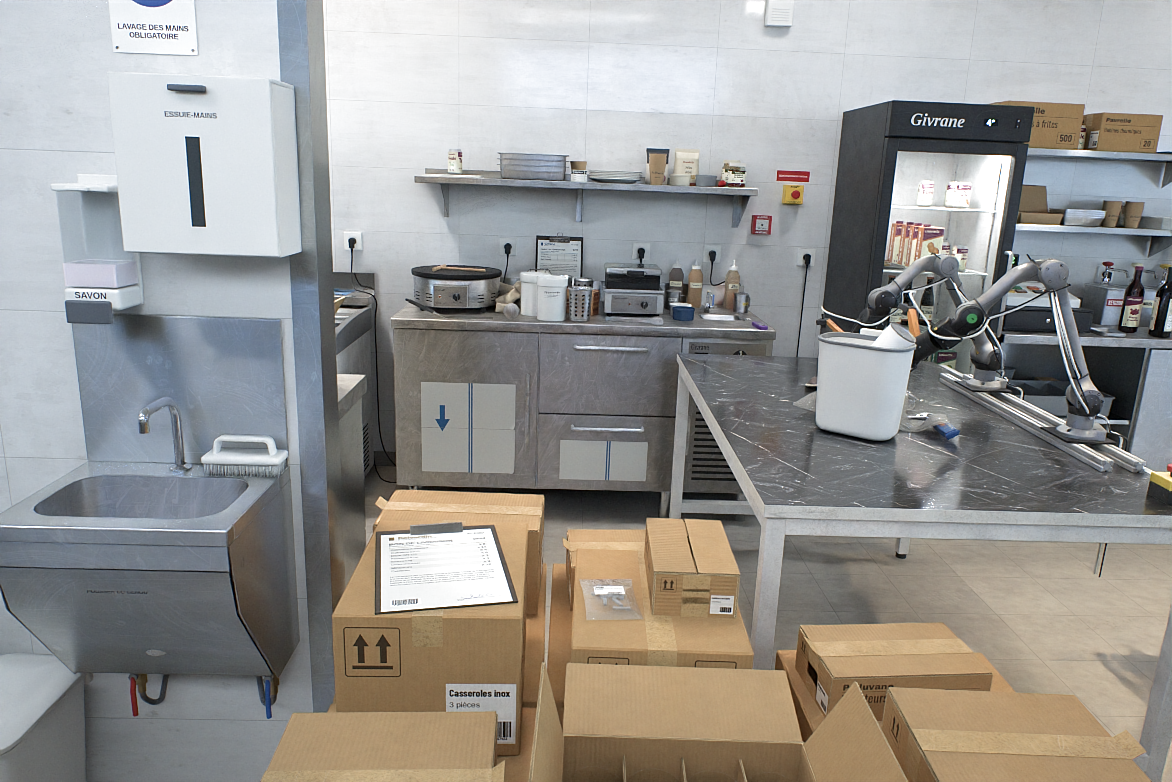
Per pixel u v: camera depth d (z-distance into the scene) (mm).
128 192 1429
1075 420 2221
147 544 1381
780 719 1270
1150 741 1955
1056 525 1804
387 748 1152
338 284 4086
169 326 1610
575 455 3627
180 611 1444
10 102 1512
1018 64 3951
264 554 1562
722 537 1603
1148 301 3978
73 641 1527
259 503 1528
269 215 1446
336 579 1804
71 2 1474
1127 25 3922
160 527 1381
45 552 1381
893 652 1501
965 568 3416
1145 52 3955
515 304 3492
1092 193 4112
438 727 1200
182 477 1610
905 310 2406
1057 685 2620
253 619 1514
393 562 1494
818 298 4200
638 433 3613
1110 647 2853
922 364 3267
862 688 1432
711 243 4115
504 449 3611
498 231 4069
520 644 1348
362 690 1353
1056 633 2933
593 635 1402
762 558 1815
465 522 1686
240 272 1601
